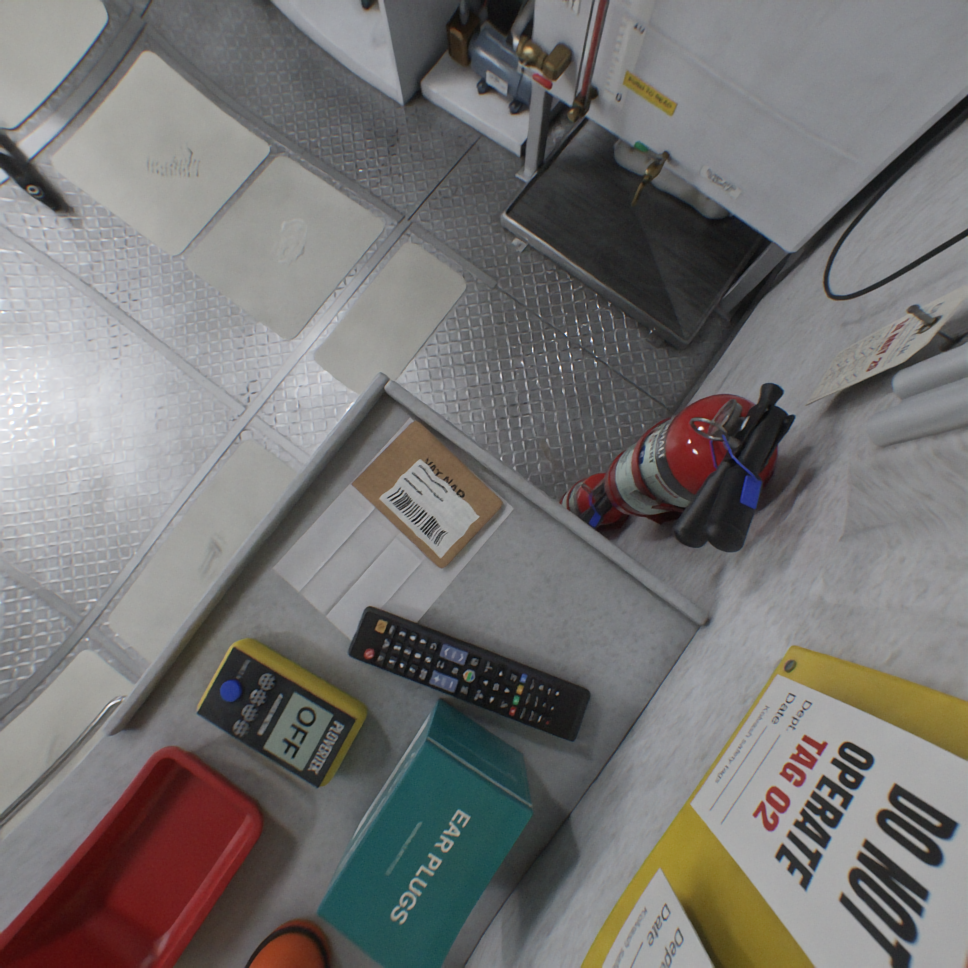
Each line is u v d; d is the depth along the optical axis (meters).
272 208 1.459
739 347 1.174
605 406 1.396
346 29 1.471
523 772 0.396
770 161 0.950
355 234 1.449
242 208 1.459
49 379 1.403
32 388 1.399
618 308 1.428
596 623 0.451
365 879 0.331
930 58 0.771
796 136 0.890
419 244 1.448
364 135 1.488
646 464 0.573
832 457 0.431
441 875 0.331
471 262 1.440
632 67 0.967
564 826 0.427
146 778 0.408
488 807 0.336
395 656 0.427
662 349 1.414
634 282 1.398
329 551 0.457
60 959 0.408
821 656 0.270
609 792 0.401
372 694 0.444
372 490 0.459
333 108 1.499
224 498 1.364
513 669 0.427
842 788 0.179
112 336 1.417
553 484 1.372
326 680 0.445
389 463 0.462
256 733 0.408
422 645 0.427
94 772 0.436
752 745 0.232
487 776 0.348
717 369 1.250
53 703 1.304
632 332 1.420
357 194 1.463
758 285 1.437
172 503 1.362
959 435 0.211
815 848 0.175
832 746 0.192
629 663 0.447
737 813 0.212
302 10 1.475
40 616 1.330
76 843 0.430
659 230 1.416
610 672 0.446
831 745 0.193
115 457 1.378
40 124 1.481
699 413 0.479
